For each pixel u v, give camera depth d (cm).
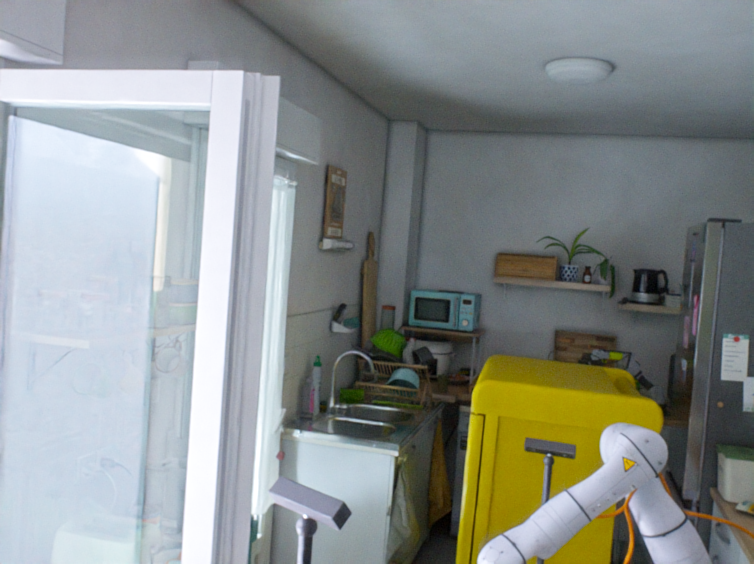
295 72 334.9
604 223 491.8
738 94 356.1
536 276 479.4
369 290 467.2
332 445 340.1
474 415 279.7
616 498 125.6
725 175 471.2
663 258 482.2
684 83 343.0
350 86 401.4
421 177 518.3
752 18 250.7
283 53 320.4
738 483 280.2
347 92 408.1
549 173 500.9
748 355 297.9
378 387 425.9
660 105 392.0
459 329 481.3
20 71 153.6
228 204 141.2
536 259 486.1
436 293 484.9
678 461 323.8
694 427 303.9
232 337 144.5
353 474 338.4
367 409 414.2
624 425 132.3
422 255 525.8
